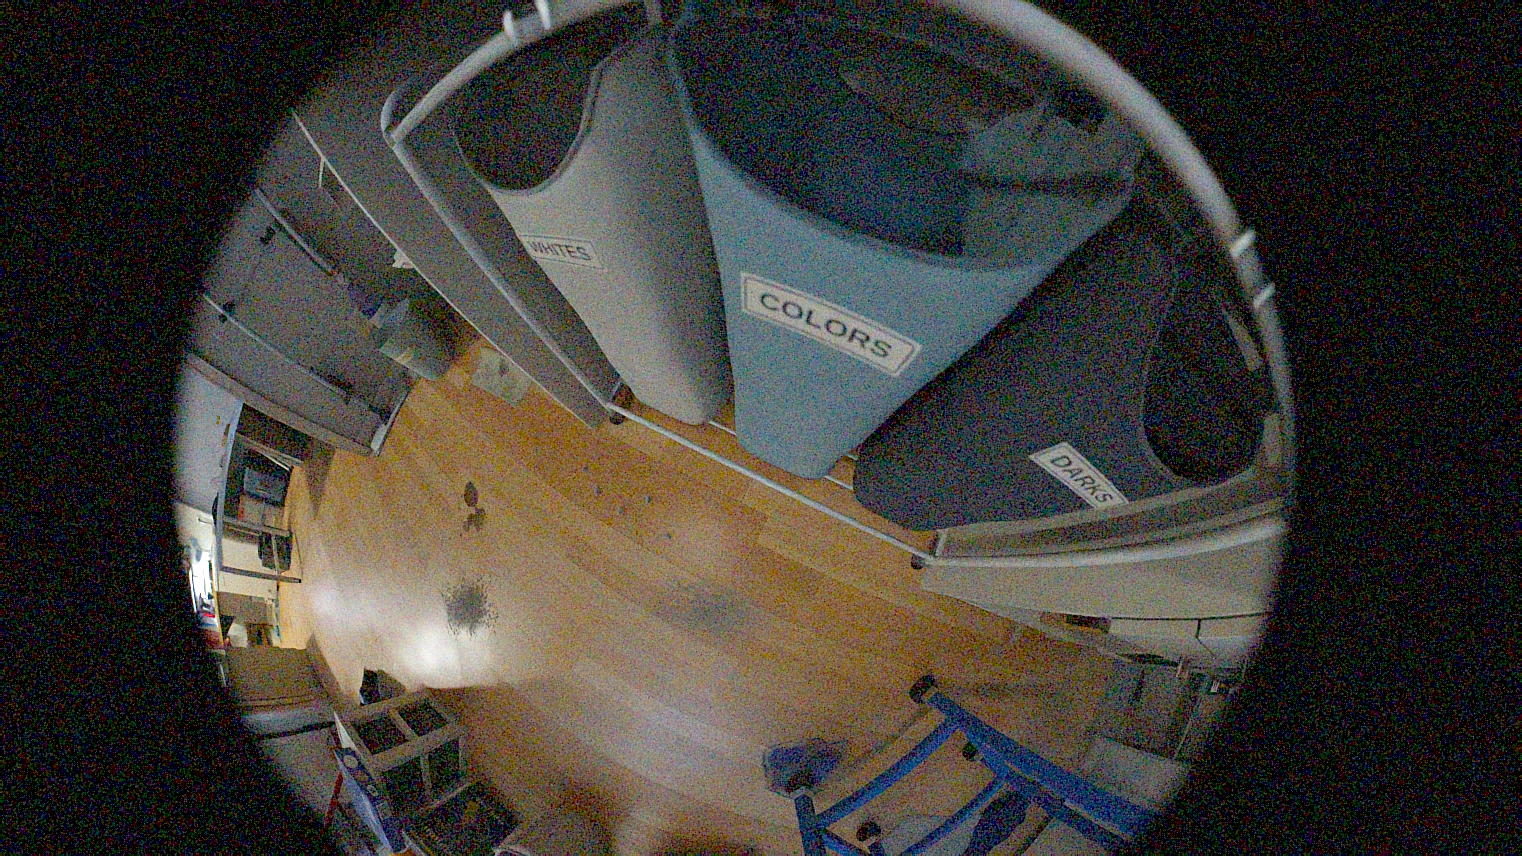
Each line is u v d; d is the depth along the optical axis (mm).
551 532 696
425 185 133
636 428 768
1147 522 138
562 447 761
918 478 370
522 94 139
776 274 175
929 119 220
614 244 216
